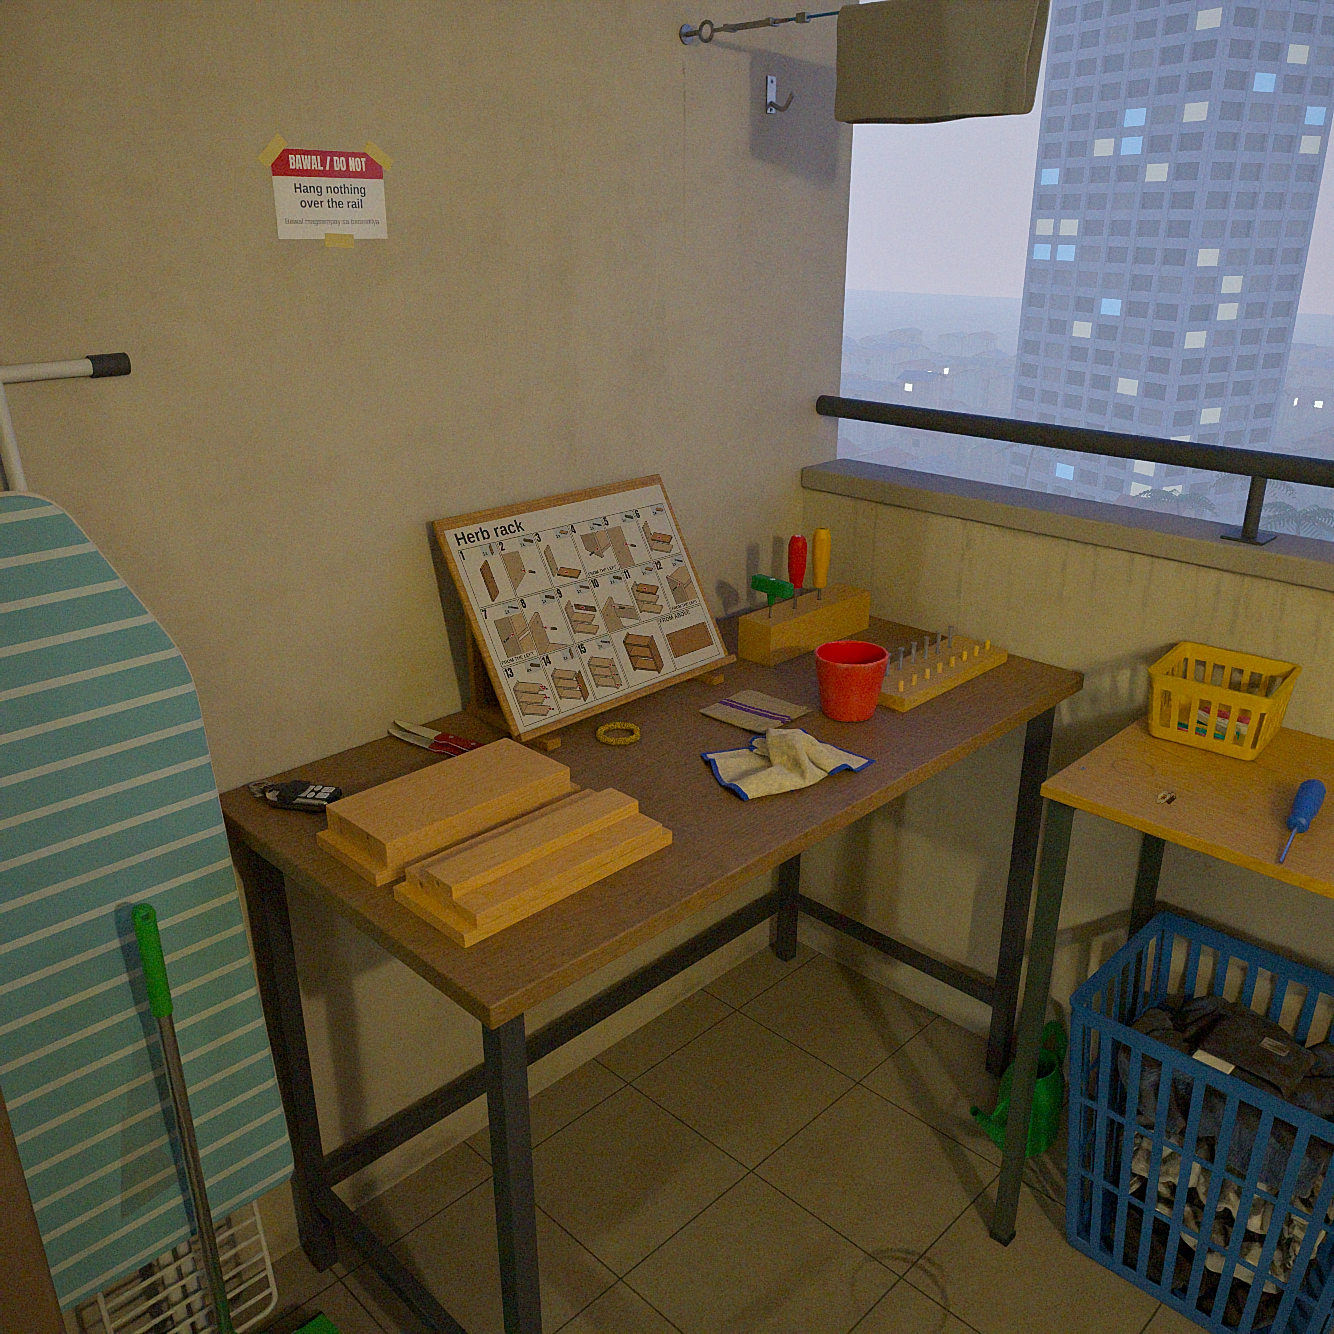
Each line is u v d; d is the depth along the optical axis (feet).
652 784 4.997
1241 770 5.113
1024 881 6.573
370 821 4.371
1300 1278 4.985
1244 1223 5.098
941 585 6.768
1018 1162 5.733
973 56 4.665
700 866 4.368
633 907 4.110
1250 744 5.143
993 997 6.962
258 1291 5.672
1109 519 5.979
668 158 5.831
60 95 3.877
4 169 3.817
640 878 4.289
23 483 4.008
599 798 4.542
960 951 7.376
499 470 5.579
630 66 5.519
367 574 5.204
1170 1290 5.536
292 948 5.148
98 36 3.911
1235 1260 5.198
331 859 4.418
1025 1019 5.457
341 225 4.696
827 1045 7.360
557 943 3.907
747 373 6.659
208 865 4.582
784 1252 5.887
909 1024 7.549
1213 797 4.877
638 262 5.866
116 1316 5.254
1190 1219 5.477
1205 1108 5.137
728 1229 6.022
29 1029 4.192
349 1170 5.745
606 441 6.021
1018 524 6.272
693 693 5.946
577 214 5.520
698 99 5.872
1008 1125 5.698
